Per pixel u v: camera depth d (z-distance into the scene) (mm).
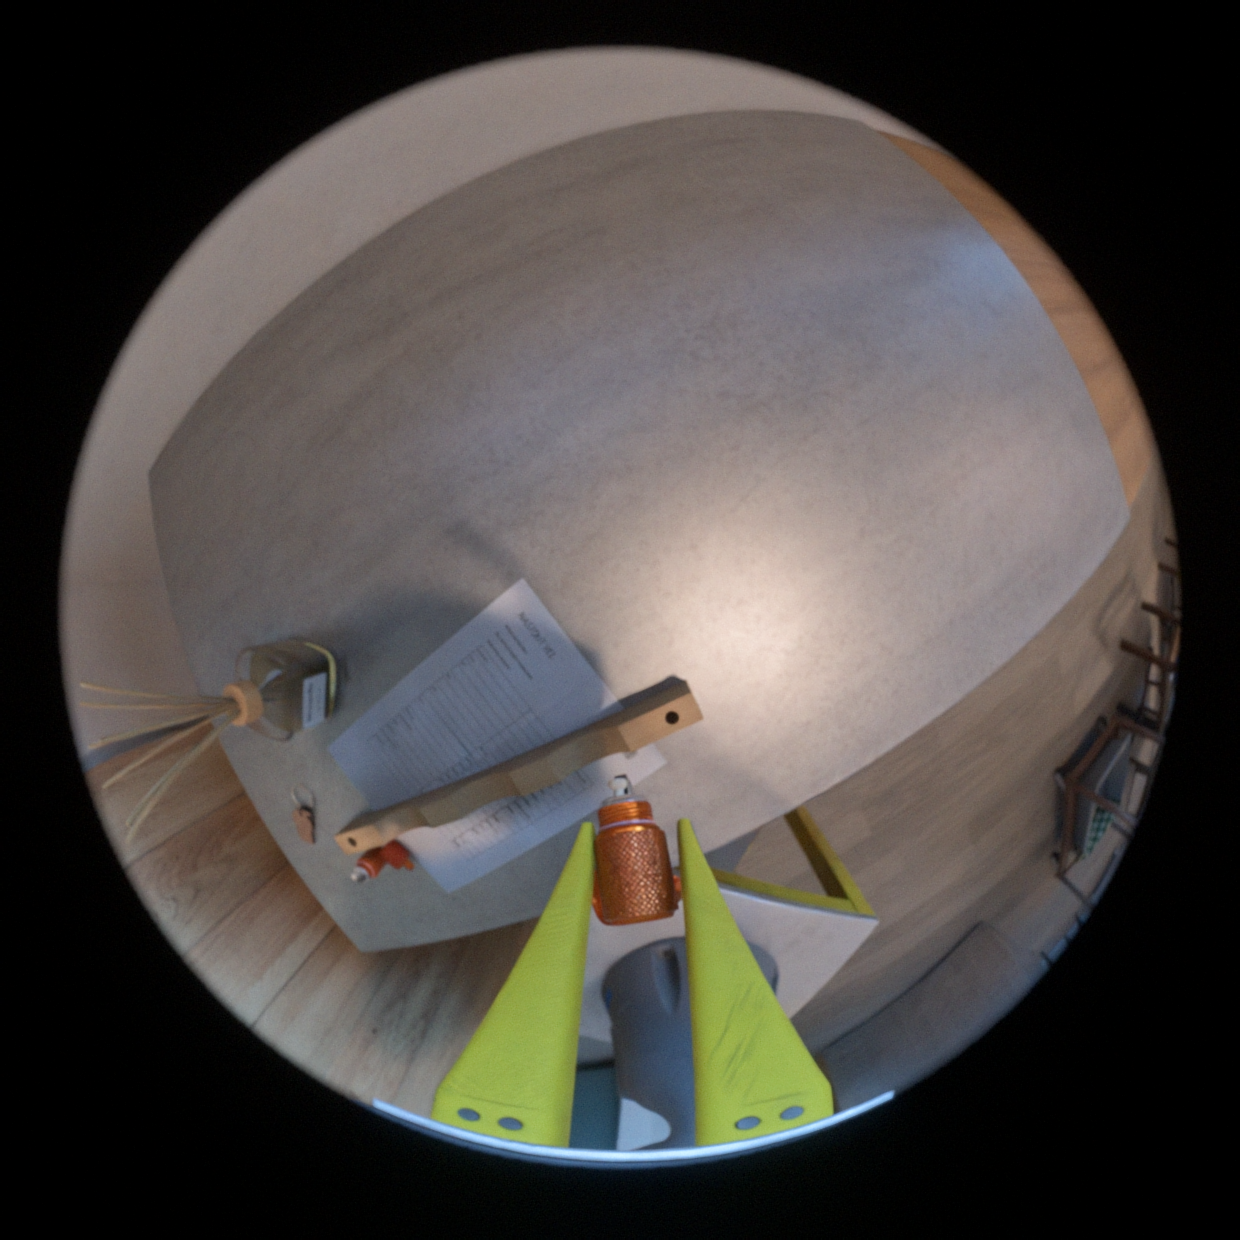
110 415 196
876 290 297
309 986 407
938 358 299
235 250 196
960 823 1155
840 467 312
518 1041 62
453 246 310
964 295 289
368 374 322
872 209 286
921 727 324
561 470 322
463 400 321
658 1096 262
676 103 263
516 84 178
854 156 277
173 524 342
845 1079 947
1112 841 1125
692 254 303
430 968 676
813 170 285
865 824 1167
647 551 323
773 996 70
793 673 325
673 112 280
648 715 295
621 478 320
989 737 1130
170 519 342
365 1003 478
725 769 333
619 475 320
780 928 472
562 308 312
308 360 323
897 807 1159
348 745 346
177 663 547
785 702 327
